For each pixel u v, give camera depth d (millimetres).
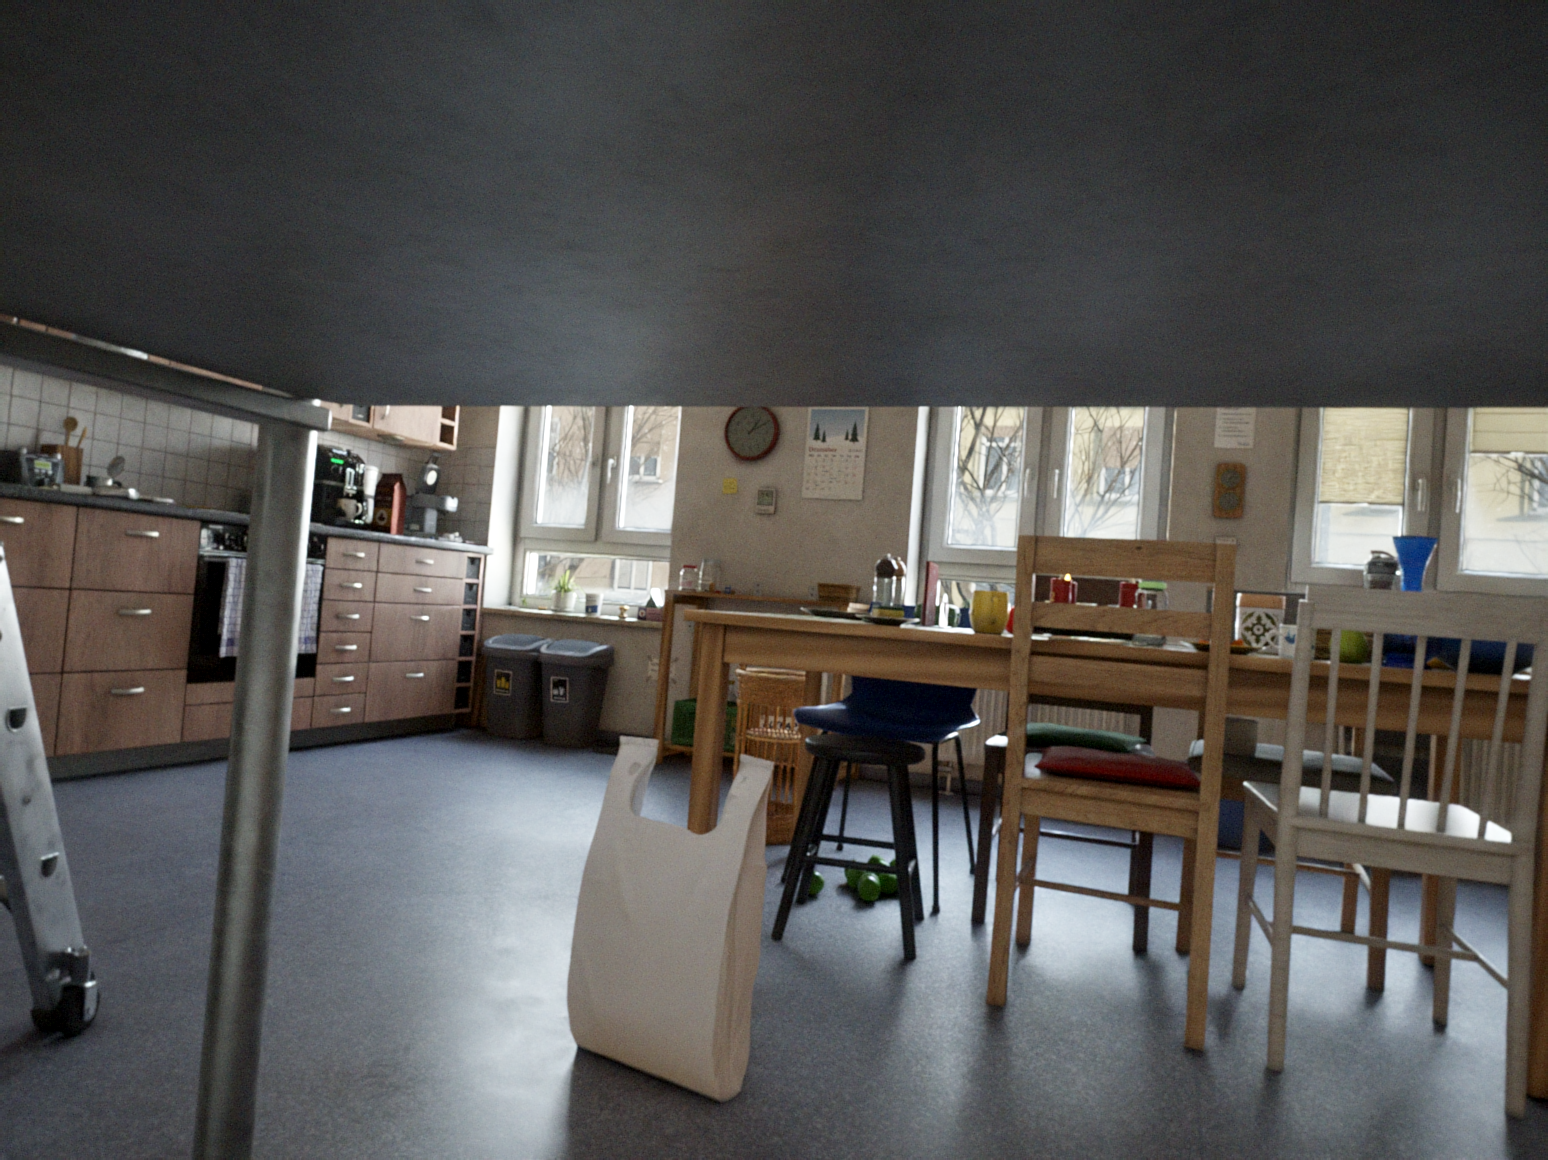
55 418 3718
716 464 5004
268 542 452
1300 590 4242
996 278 222
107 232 238
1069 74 138
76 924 1630
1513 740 1817
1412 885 3356
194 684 3682
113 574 3371
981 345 277
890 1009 1960
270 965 1935
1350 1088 1763
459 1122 1427
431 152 179
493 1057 1632
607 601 5459
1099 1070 1759
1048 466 4645
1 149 193
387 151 180
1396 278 203
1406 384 282
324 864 2627
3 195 218
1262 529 4099
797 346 293
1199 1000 1886
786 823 3265
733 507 4958
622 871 1634
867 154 167
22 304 315
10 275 282
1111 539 1968
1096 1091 1678
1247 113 144
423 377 382
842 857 3138
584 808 3551
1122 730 4133
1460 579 4018
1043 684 2120
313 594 4101
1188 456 4216
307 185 199
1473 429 4041
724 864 1561
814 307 254
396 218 214
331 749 4323
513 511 5657
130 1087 1450
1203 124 148
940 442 4812
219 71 155
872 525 4697
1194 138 153
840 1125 1503
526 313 281
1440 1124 1653
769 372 329
